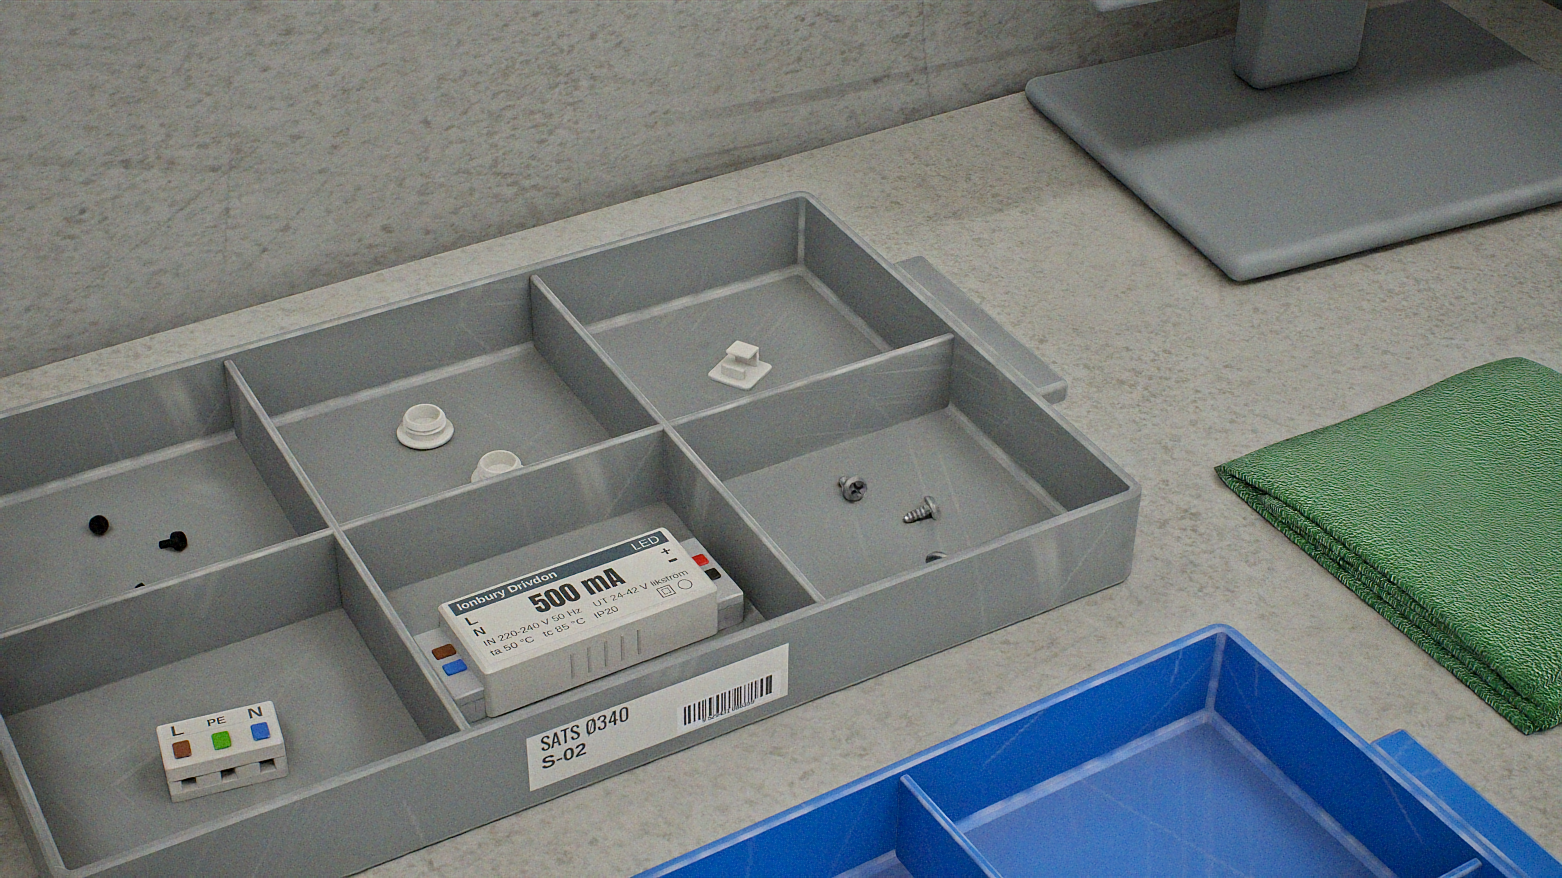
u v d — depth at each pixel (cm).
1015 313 92.4
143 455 82.8
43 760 70.3
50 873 62.1
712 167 102.4
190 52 86.2
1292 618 77.2
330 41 89.1
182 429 83.1
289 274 93.8
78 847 67.4
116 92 85.5
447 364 87.6
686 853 62.7
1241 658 70.3
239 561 73.3
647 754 70.7
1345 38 105.0
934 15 104.5
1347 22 104.5
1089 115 102.8
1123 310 92.6
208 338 90.2
